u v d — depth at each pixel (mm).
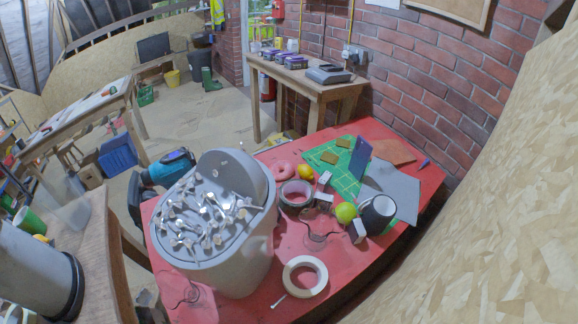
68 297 158
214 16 2346
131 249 523
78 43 1775
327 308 908
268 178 327
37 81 1381
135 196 894
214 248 235
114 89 1089
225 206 284
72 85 2122
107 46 2267
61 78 1852
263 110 2394
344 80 936
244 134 2033
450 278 148
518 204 96
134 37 2552
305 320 858
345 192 687
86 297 195
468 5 356
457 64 551
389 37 782
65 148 1171
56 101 1979
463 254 165
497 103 446
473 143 615
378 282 674
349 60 1079
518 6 194
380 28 796
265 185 299
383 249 527
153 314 542
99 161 1337
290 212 606
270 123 2187
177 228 250
